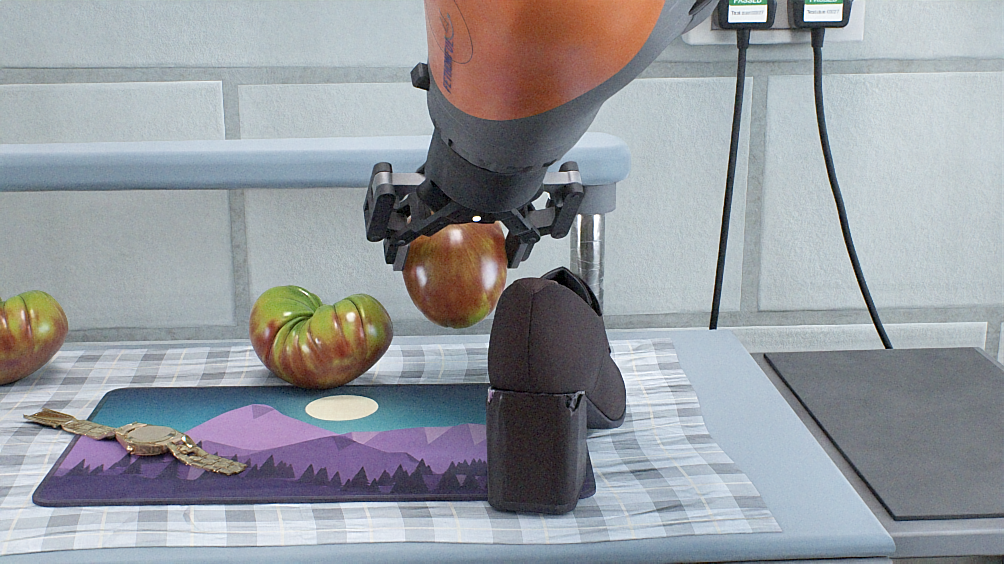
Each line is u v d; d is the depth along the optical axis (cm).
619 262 124.4
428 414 97.4
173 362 109.5
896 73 121.6
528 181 85.7
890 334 127.9
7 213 119.3
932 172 124.1
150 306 122.4
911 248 125.9
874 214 124.8
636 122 121.1
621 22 69.6
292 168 105.7
